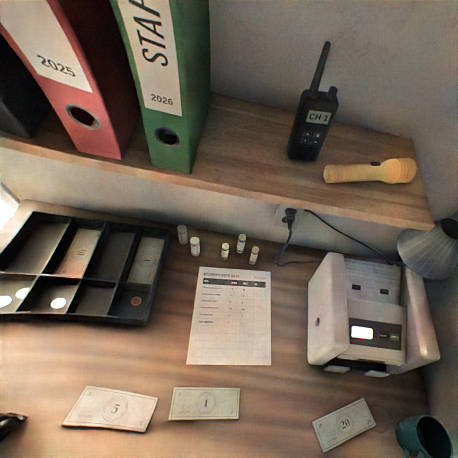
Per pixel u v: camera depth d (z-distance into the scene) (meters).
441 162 0.728
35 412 0.676
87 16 0.367
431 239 0.579
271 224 0.964
